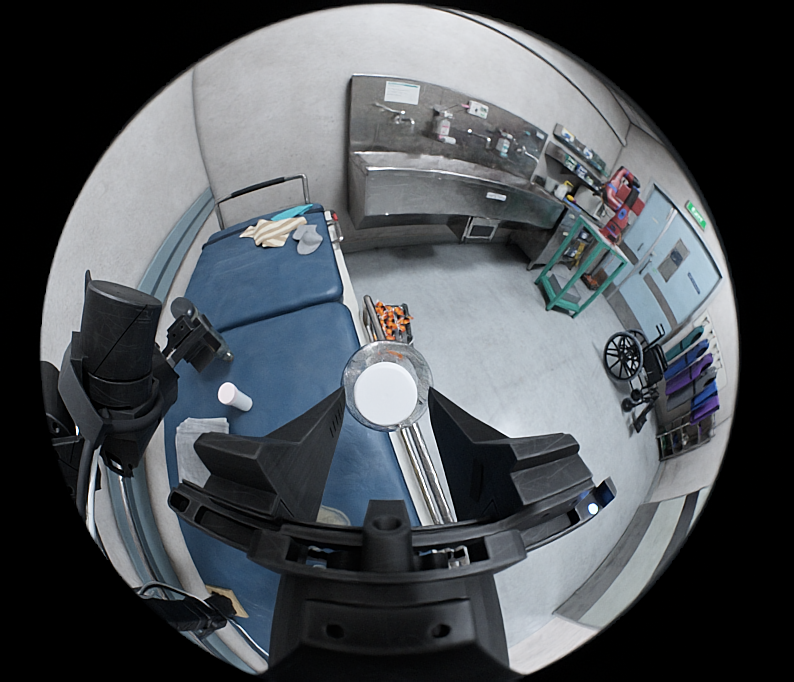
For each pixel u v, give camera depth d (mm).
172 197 426
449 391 1256
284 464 57
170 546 176
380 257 1759
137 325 54
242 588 170
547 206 1132
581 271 1208
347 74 440
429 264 1778
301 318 476
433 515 416
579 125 603
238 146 633
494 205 1095
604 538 679
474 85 544
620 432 1173
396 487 335
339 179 1147
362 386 94
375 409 94
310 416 87
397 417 94
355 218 1208
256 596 168
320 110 643
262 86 327
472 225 1229
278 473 53
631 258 1454
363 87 528
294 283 526
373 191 867
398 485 338
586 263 1133
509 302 1680
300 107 578
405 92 596
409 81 518
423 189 921
